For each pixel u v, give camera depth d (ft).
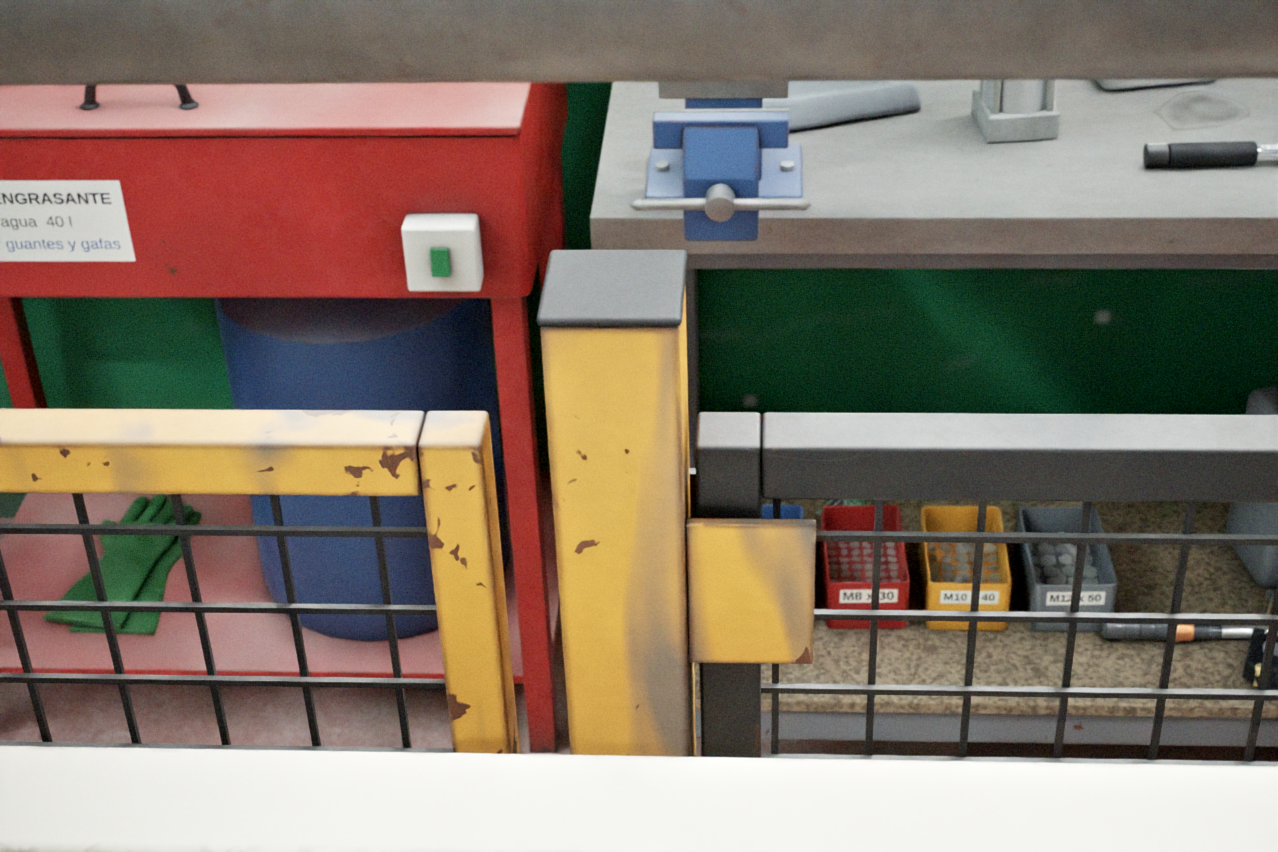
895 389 9.301
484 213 6.960
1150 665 7.709
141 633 8.528
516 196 6.922
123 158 6.916
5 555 9.037
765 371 9.285
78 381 9.536
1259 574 8.038
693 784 2.185
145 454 2.470
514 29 1.555
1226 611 7.967
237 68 1.608
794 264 6.539
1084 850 2.085
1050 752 8.385
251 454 2.460
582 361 2.307
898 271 8.942
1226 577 8.149
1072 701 7.551
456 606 2.581
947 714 7.622
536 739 8.430
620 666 2.570
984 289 8.970
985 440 2.408
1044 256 6.470
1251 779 2.164
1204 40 1.533
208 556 8.983
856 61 1.572
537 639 8.112
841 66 1.579
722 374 9.308
